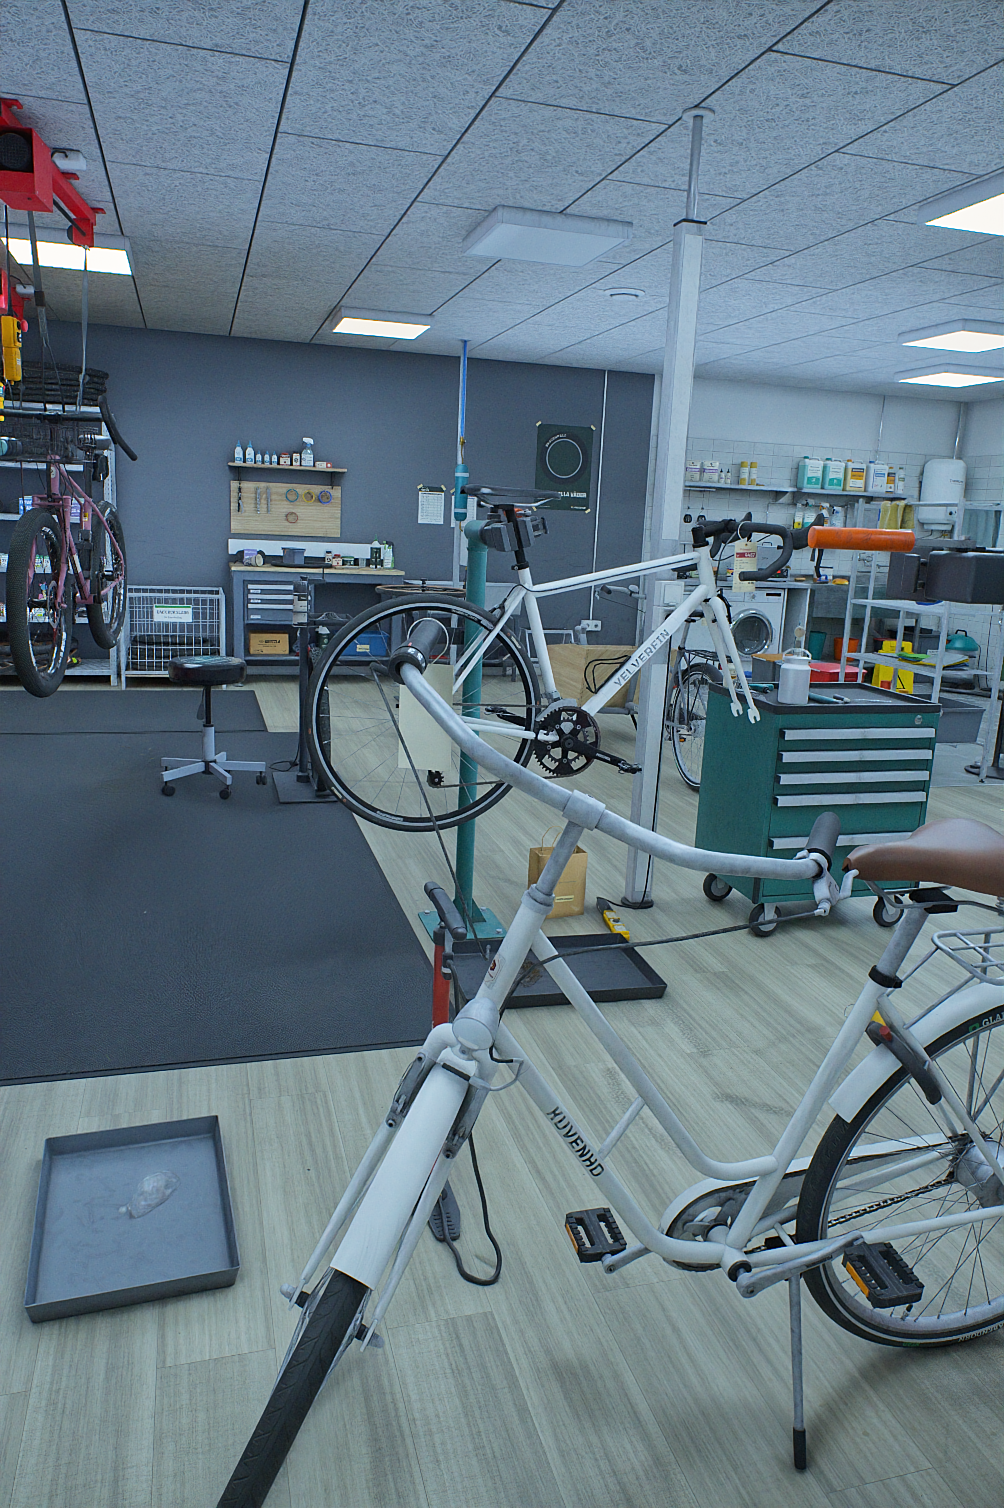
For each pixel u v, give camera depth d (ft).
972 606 32.390
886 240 15.051
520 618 28.725
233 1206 6.792
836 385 30.080
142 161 13.087
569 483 29.529
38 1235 6.330
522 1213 6.855
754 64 9.551
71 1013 9.184
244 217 15.416
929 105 10.276
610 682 10.006
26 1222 6.552
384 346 26.827
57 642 14.016
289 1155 7.354
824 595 30.311
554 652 22.019
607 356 26.760
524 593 9.546
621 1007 9.836
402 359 27.566
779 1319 6.039
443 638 11.022
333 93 10.668
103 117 11.639
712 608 10.058
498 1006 4.306
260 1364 5.552
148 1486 4.835
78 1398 5.290
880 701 11.869
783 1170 5.075
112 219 15.866
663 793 17.746
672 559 9.906
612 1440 5.191
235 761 16.817
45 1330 5.711
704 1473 5.034
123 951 10.494
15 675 26.358
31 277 20.363
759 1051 9.128
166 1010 9.318
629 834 3.926
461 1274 6.279
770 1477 5.029
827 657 32.379
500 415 28.590
